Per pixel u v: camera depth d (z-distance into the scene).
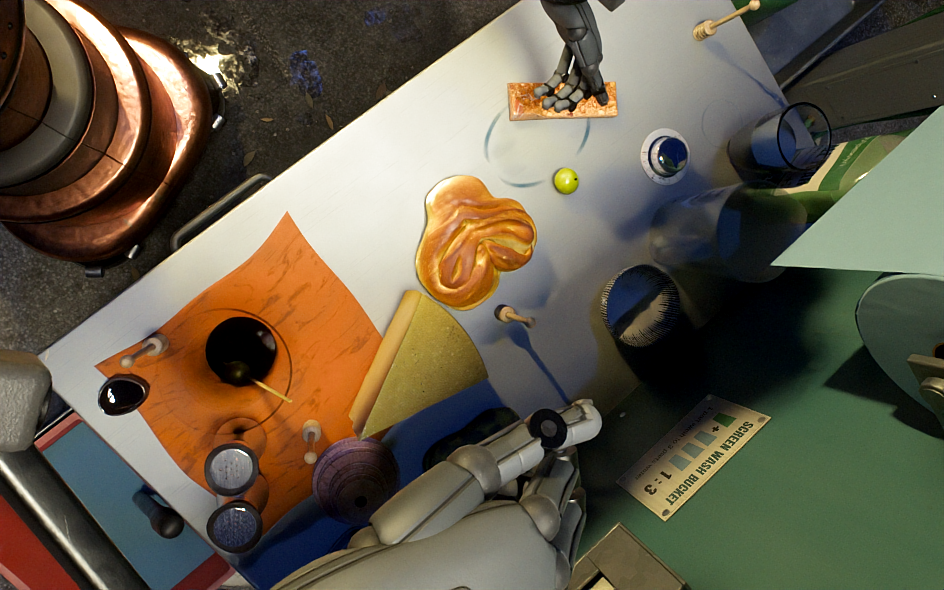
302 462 0.689
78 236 1.189
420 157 0.699
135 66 0.991
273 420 0.677
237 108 1.489
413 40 1.594
